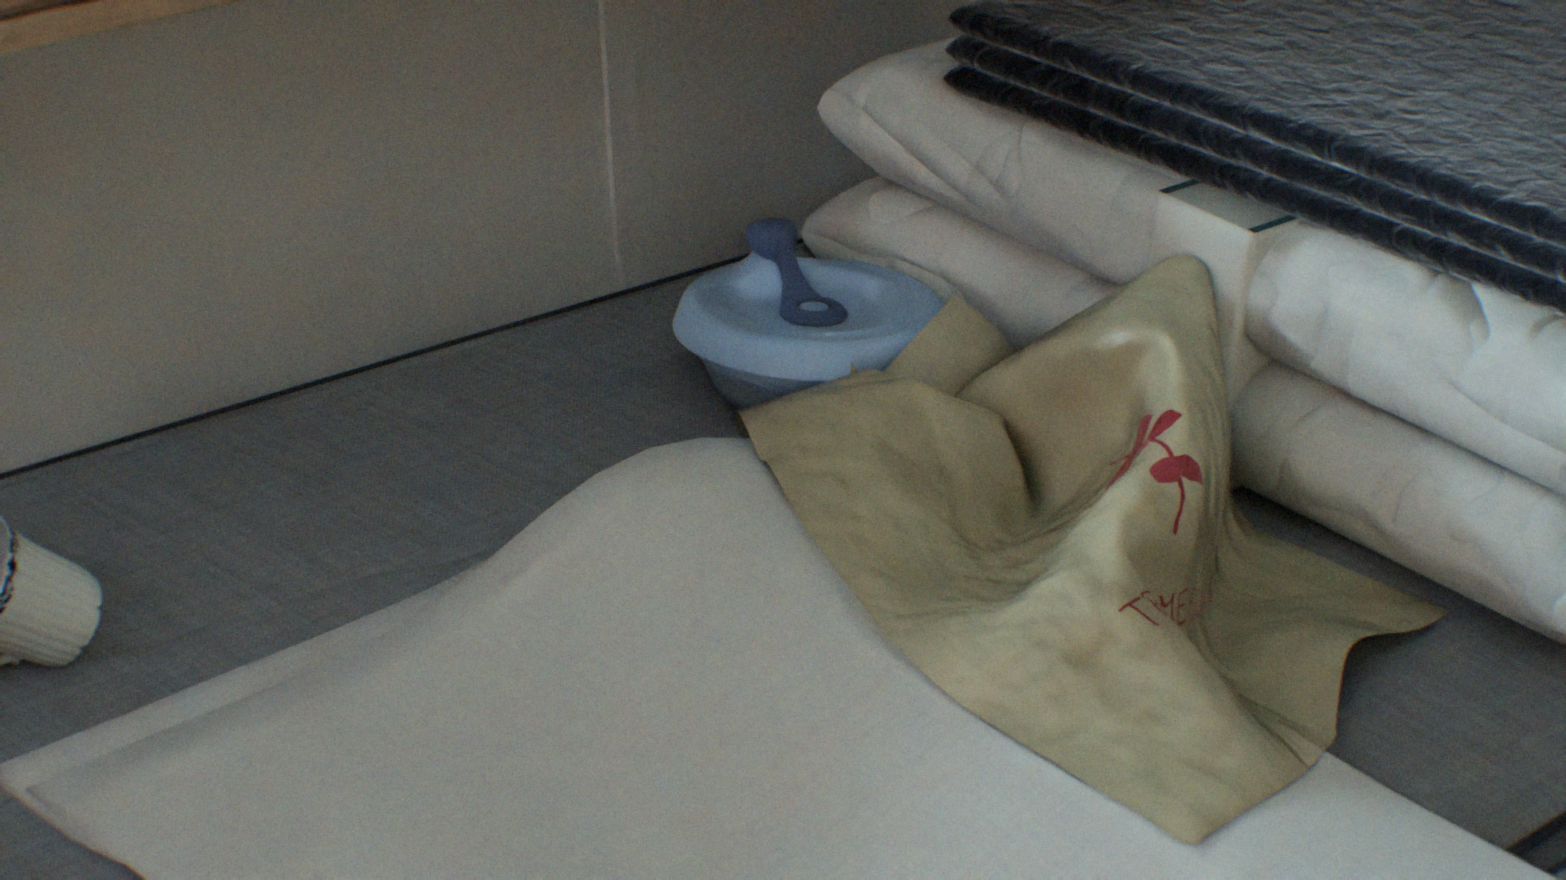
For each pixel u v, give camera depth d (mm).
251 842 1486
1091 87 1855
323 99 1924
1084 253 1870
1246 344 1813
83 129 1825
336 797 1520
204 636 1634
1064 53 1857
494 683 1603
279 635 1640
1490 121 1821
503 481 1791
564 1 2024
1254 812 1536
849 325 1873
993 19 1881
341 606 1668
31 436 1837
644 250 2098
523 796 1534
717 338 1838
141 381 1880
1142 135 1846
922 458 1740
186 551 1700
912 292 1896
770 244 1898
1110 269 1861
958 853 1511
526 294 2045
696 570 1645
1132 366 1746
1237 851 1511
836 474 1707
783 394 1838
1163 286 1776
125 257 1858
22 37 1597
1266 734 1580
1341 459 1783
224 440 1810
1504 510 1732
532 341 1942
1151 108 1837
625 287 2089
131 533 1713
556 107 2035
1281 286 1785
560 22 2025
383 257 1973
